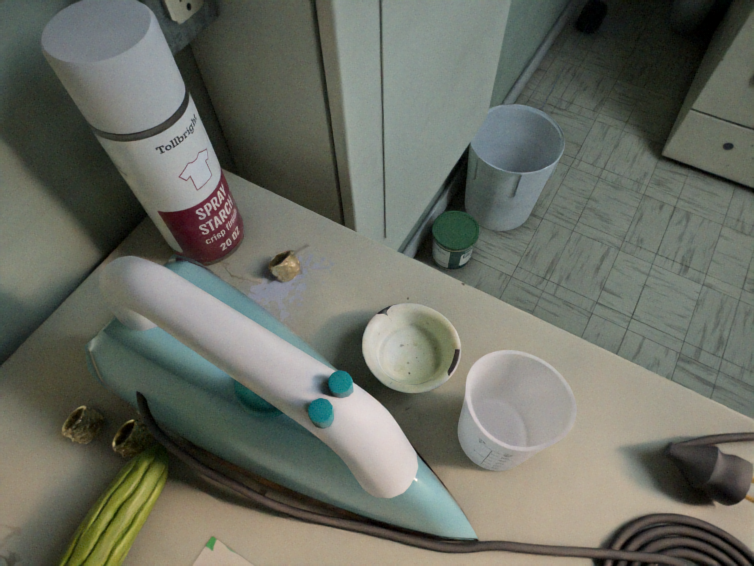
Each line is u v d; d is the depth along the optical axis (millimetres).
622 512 349
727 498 330
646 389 389
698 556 330
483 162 1284
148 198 373
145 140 324
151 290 272
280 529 348
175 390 323
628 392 388
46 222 404
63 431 374
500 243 1485
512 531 344
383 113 478
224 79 460
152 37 291
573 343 408
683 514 347
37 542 348
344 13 352
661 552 332
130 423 379
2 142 348
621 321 1358
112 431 383
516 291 1408
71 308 434
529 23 1501
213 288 357
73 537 319
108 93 292
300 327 420
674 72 1812
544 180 1337
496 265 1449
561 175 1601
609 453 367
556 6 1726
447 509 305
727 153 1487
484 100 791
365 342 382
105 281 295
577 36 1916
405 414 384
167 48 310
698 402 383
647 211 1527
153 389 327
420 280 439
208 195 390
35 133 365
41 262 416
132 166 342
